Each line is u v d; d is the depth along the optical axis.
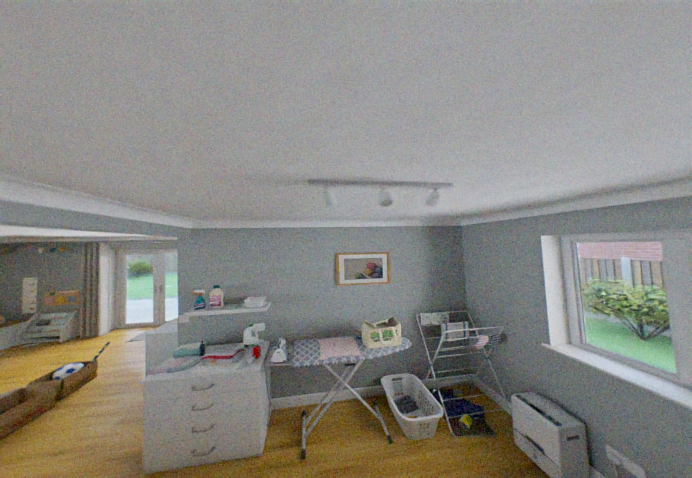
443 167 0.711
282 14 0.231
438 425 1.747
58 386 2.146
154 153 0.557
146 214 1.380
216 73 0.307
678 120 0.458
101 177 0.731
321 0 0.218
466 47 0.275
